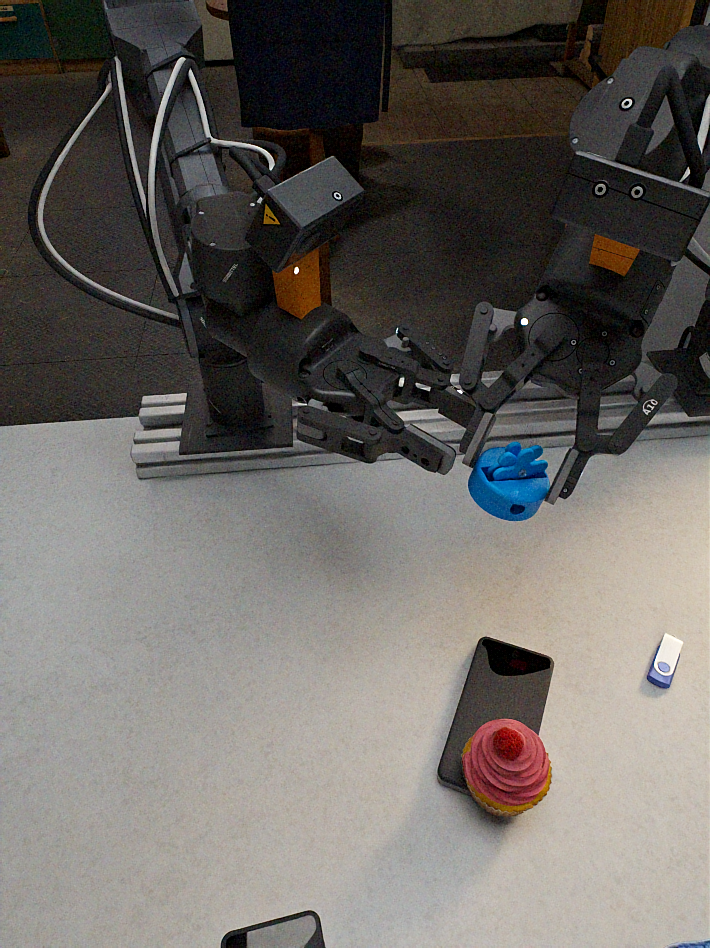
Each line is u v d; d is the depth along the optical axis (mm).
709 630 646
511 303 2454
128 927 487
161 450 786
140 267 2719
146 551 733
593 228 340
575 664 625
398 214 3005
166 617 672
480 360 461
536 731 565
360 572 705
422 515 759
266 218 426
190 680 623
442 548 725
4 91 4492
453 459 465
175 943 479
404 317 2406
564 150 3492
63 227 2999
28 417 2063
